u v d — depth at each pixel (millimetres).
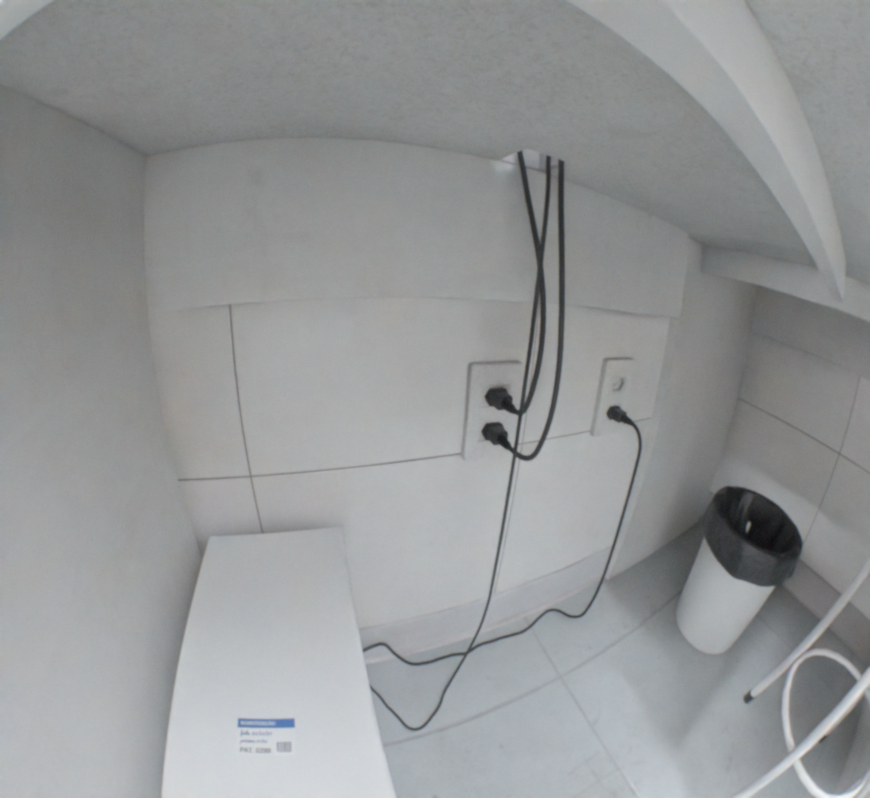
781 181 73
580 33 101
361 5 98
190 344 322
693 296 528
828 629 324
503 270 363
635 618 603
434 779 353
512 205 343
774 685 311
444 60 145
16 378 87
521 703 470
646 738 353
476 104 198
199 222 253
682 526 817
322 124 236
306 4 92
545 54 125
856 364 344
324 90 177
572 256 385
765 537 477
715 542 475
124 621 158
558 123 206
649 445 617
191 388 335
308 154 268
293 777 138
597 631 592
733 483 777
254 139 247
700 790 219
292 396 378
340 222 297
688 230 429
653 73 109
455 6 99
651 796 253
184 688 170
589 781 315
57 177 101
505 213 343
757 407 699
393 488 458
